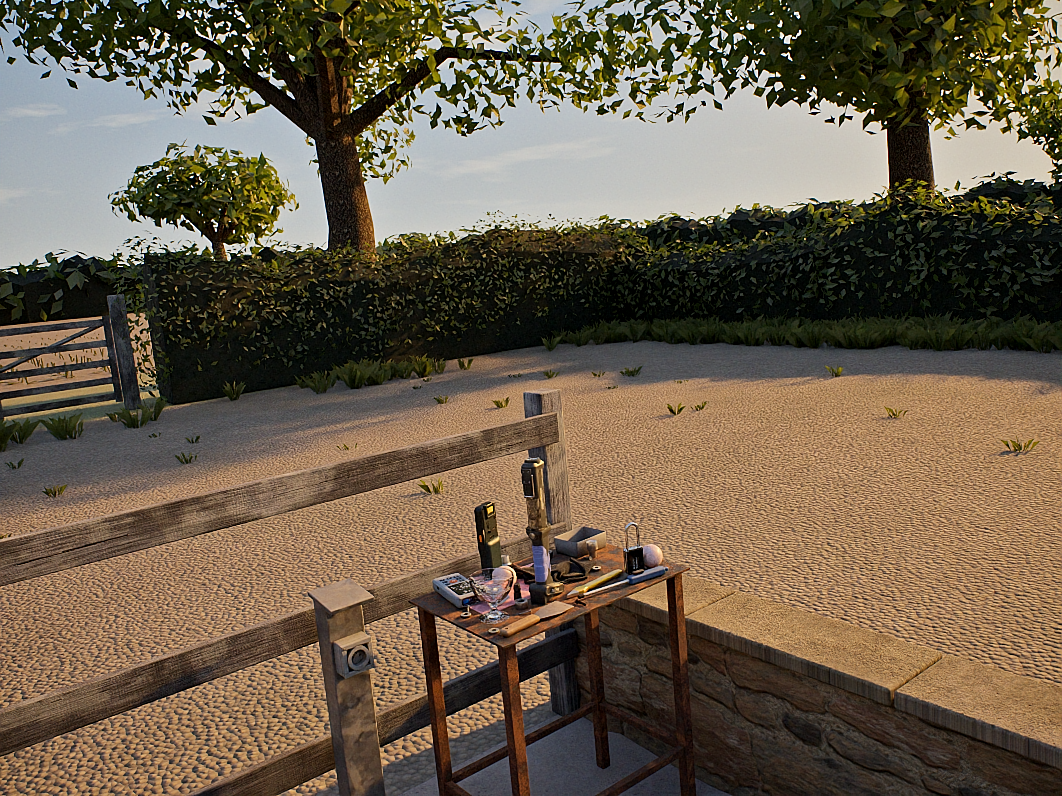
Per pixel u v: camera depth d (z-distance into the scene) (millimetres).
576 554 2367
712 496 5311
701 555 4320
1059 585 3597
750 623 2343
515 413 8837
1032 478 5090
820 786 2162
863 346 11228
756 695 2291
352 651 2140
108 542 1935
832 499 5035
